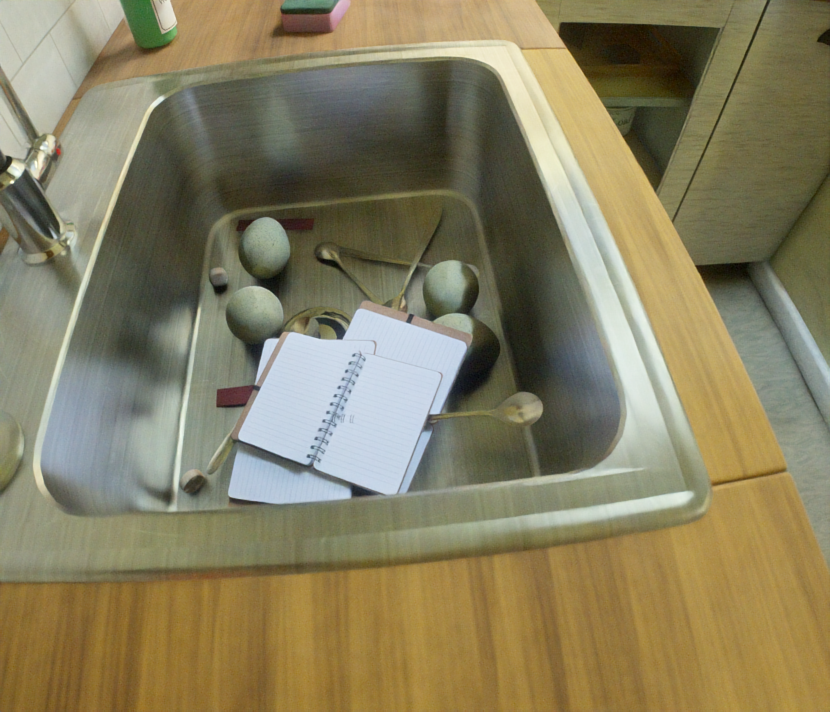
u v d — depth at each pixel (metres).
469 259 0.626
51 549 0.271
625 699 0.229
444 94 0.584
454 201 0.683
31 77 0.467
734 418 0.309
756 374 1.349
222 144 0.604
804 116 1.025
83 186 0.448
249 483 0.468
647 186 0.428
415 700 0.234
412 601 0.260
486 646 0.246
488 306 0.587
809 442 1.233
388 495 0.291
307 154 0.630
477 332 0.504
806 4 0.811
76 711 0.228
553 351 0.435
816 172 1.166
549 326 0.440
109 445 0.389
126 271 0.447
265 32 0.606
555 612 0.254
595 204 0.410
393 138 0.625
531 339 0.491
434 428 0.509
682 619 0.248
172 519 0.282
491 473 0.483
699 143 1.083
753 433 0.303
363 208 0.679
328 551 0.271
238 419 0.519
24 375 0.336
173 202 0.561
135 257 0.466
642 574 0.262
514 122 0.489
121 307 0.433
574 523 0.275
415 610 0.257
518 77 0.522
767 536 0.268
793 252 1.351
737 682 0.229
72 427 0.346
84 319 0.376
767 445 0.298
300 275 0.619
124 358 0.429
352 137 0.618
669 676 0.233
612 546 0.271
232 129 0.591
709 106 1.002
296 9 0.574
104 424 0.386
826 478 1.177
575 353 0.388
